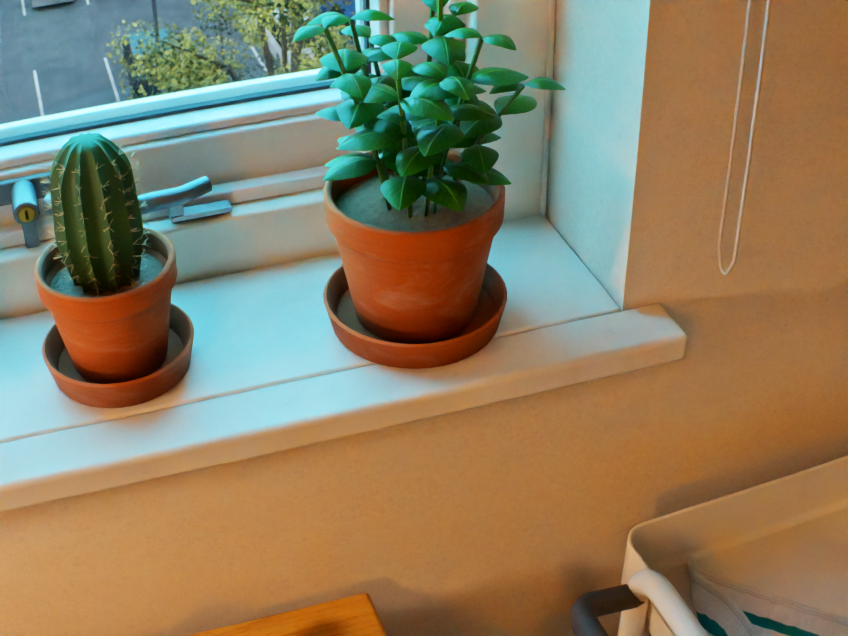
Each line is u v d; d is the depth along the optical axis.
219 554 0.896
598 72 0.849
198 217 0.900
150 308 0.782
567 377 0.847
